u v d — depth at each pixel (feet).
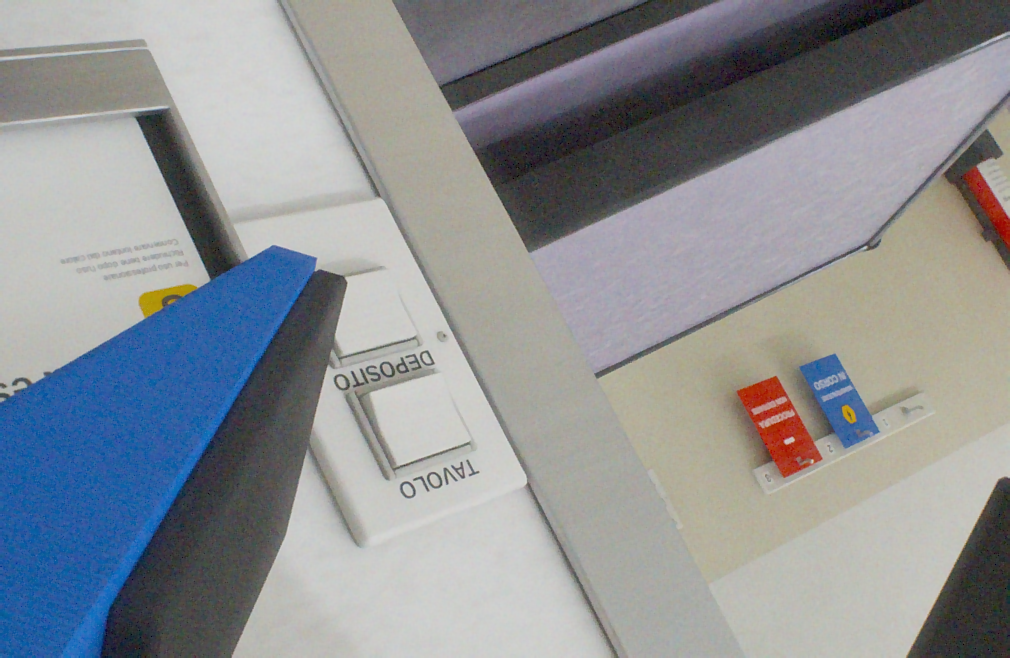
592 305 3.859
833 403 9.953
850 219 4.530
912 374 10.899
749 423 9.505
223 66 1.769
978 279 12.215
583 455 1.748
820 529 9.373
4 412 0.171
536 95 3.069
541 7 4.938
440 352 1.697
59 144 1.269
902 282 11.482
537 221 3.031
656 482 8.690
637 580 1.695
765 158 3.324
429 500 1.577
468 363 1.735
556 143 3.411
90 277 1.217
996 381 11.549
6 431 0.167
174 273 1.269
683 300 4.412
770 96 3.184
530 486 1.698
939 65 3.264
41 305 1.177
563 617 1.633
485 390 1.722
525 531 1.666
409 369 1.656
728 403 9.486
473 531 1.623
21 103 1.235
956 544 10.136
